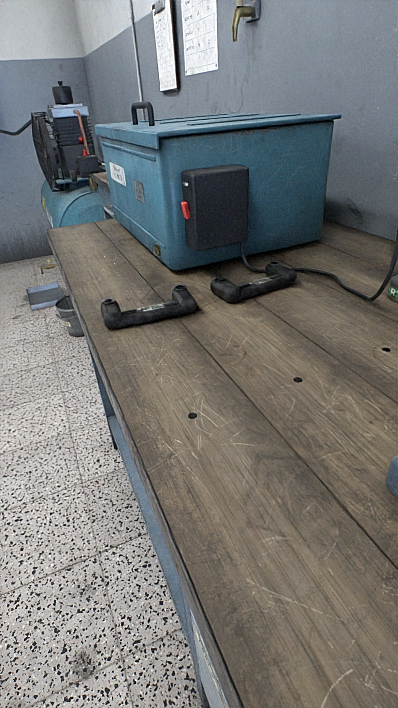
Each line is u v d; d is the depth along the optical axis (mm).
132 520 1302
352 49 832
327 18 870
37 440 1645
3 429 1715
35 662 984
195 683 929
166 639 1008
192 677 939
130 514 1321
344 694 222
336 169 964
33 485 1449
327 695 222
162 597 1094
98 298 700
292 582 275
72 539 1258
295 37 972
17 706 913
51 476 1479
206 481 351
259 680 230
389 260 765
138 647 997
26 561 1206
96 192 2185
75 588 1129
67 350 2241
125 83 2287
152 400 452
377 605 259
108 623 1048
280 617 257
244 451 378
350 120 886
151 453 384
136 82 2111
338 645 242
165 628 1029
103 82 2724
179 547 302
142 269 808
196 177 626
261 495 336
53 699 920
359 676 229
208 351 532
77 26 2977
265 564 286
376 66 792
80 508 1353
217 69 1339
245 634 250
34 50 2954
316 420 408
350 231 934
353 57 835
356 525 307
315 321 582
